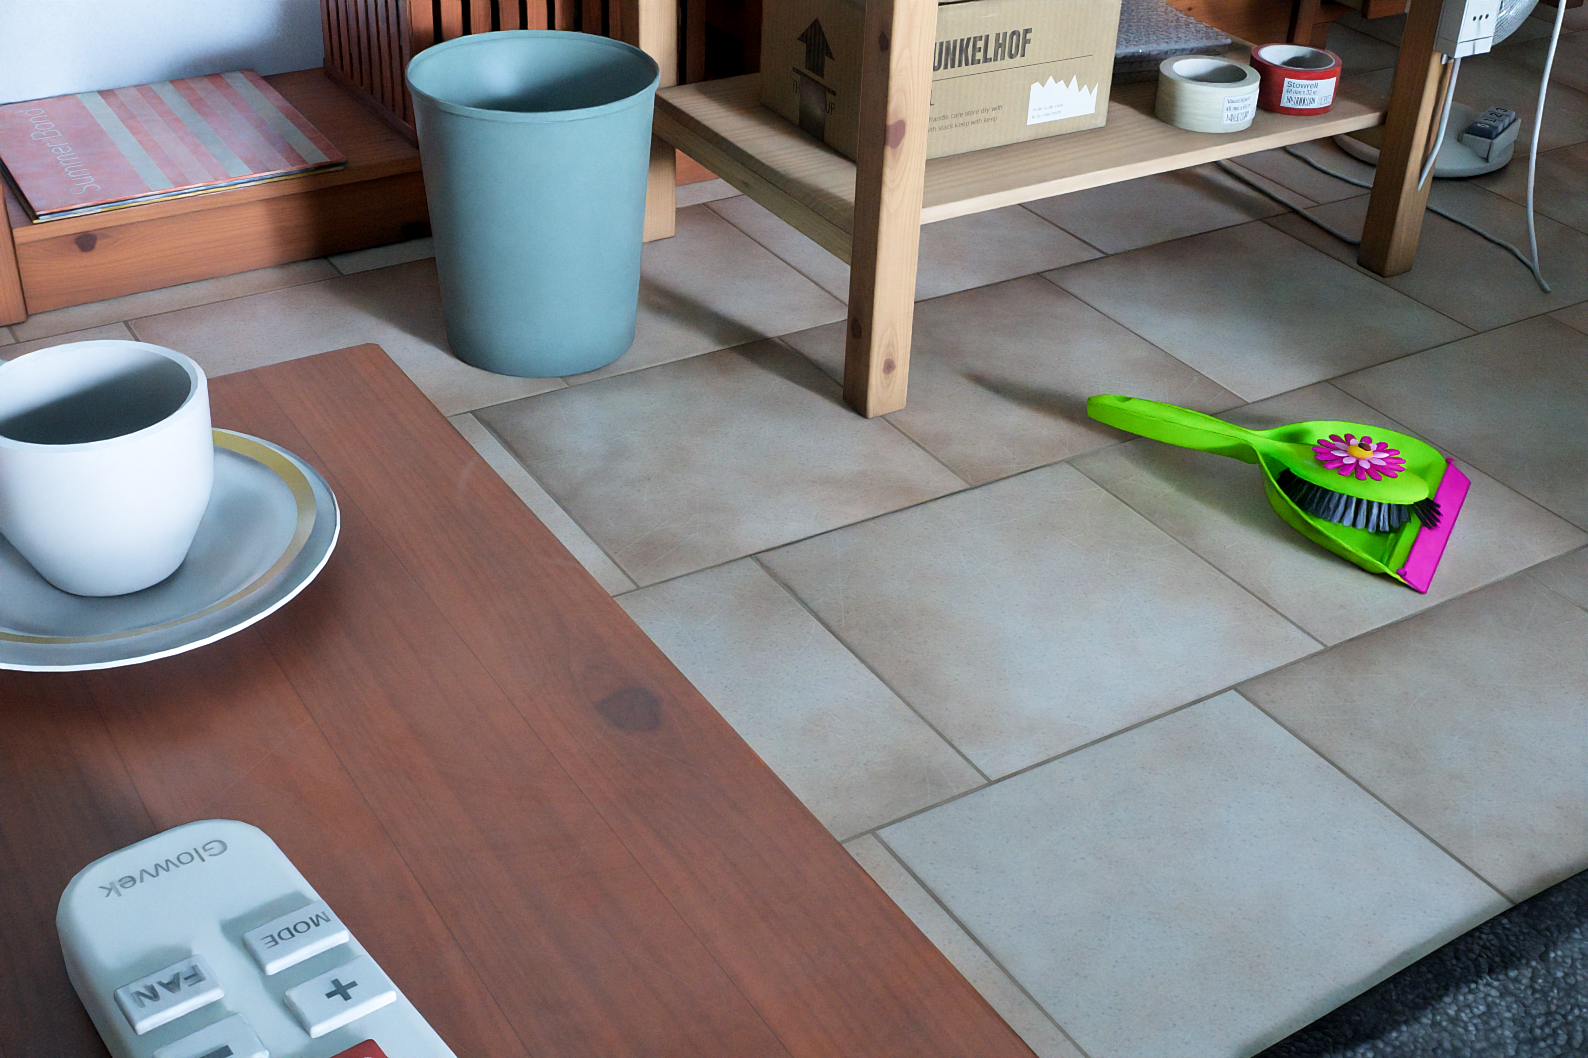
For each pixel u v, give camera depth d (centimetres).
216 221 192.4
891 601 150.7
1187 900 122.9
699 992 39.1
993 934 119.7
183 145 196.9
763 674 141.9
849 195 175.4
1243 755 135.9
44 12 204.5
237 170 191.6
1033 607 150.8
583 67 183.2
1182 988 116.3
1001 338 191.1
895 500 163.8
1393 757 136.3
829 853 42.9
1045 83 186.6
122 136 198.4
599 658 48.8
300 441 57.5
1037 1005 114.8
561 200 169.1
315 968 36.4
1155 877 124.7
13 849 41.9
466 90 181.7
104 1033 36.3
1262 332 194.7
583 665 48.5
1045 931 120.1
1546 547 161.4
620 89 181.8
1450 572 157.5
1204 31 222.5
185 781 44.1
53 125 200.4
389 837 42.7
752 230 211.5
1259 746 136.9
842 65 179.8
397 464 56.6
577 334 178.0
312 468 53.4
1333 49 276.1
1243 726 138.8
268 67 221.0
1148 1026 113.5
